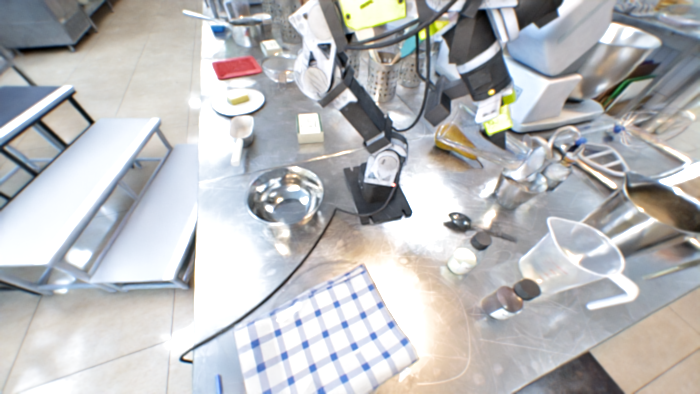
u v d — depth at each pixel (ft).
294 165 2.107
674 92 6.762
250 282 1.447
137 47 10.476
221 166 2.064
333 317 1.323
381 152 1.521
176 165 5.072
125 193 5.364
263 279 1.461
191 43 10.998
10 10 8.505
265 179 1.744
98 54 9.874
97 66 9.195
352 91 1.275
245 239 1.629
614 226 1.451
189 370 3.405
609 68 2.254
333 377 1.124
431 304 1.407
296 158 2.166
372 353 1.200
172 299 3.995
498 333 1.323
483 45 1.004
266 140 2.312
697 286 1.547
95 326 3.704
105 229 4.774
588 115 2.653
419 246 1.647
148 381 3.311
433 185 2.019
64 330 3.654
